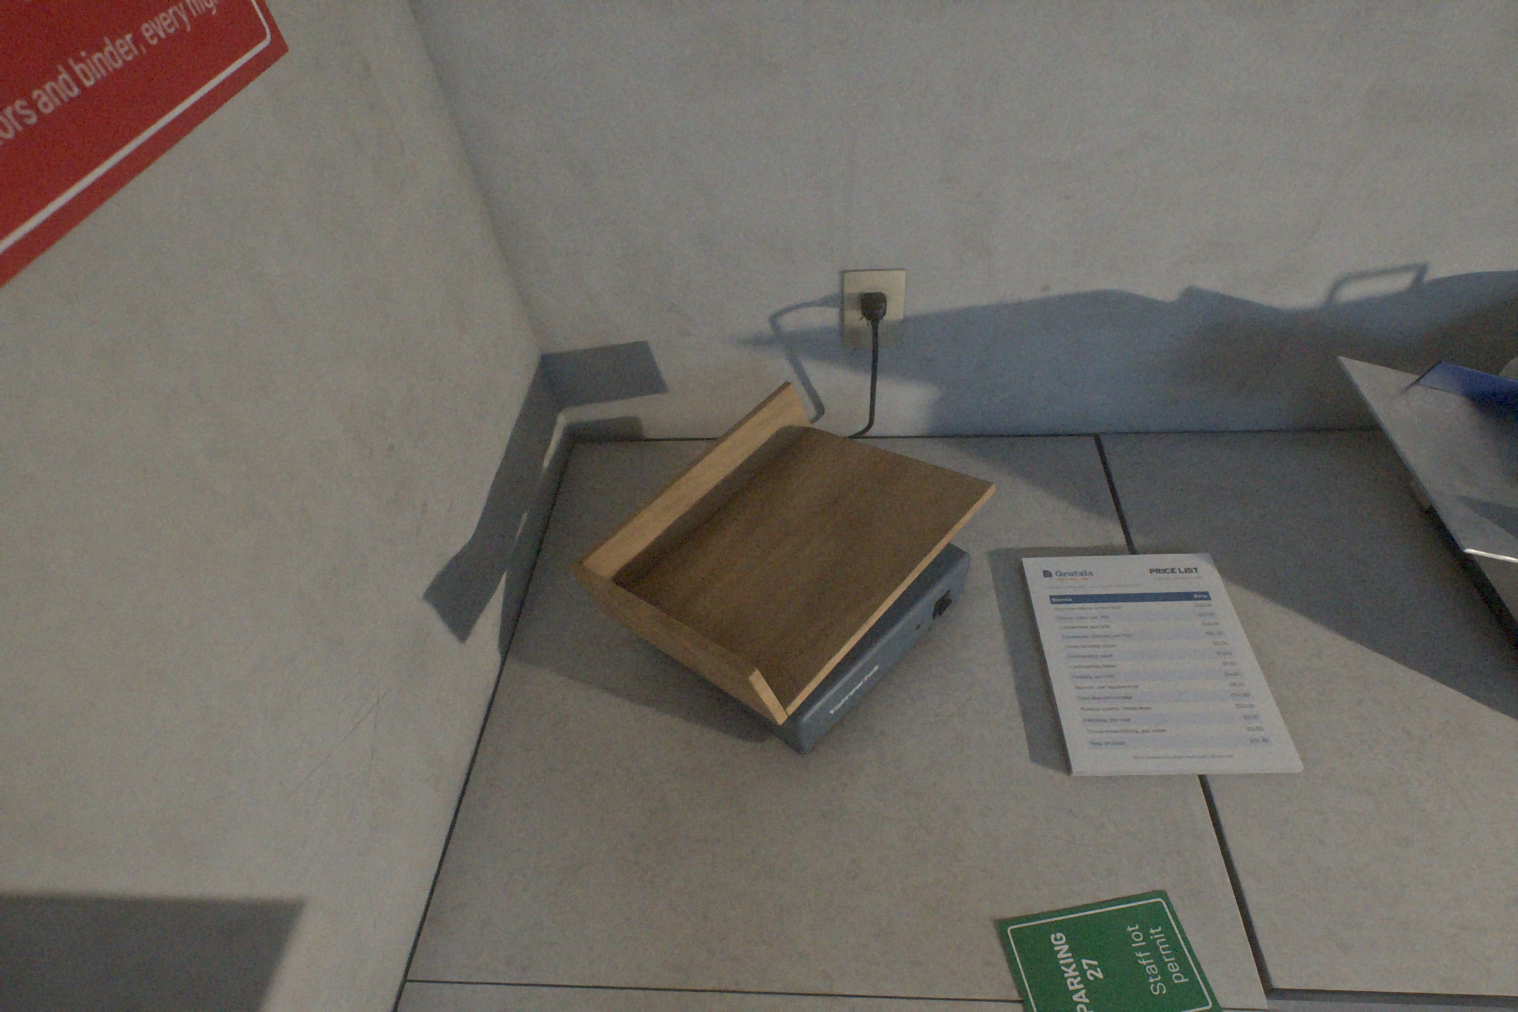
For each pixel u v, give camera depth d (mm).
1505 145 806
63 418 410
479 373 882
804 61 769
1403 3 713
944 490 830
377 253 689
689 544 887
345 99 646
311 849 600
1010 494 1065
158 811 466
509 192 886
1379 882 730
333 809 626
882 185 863
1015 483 1078
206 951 190
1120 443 1117
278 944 190
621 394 1114
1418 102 777
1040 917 724
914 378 1072
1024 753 828
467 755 849
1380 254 905
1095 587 945
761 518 883
